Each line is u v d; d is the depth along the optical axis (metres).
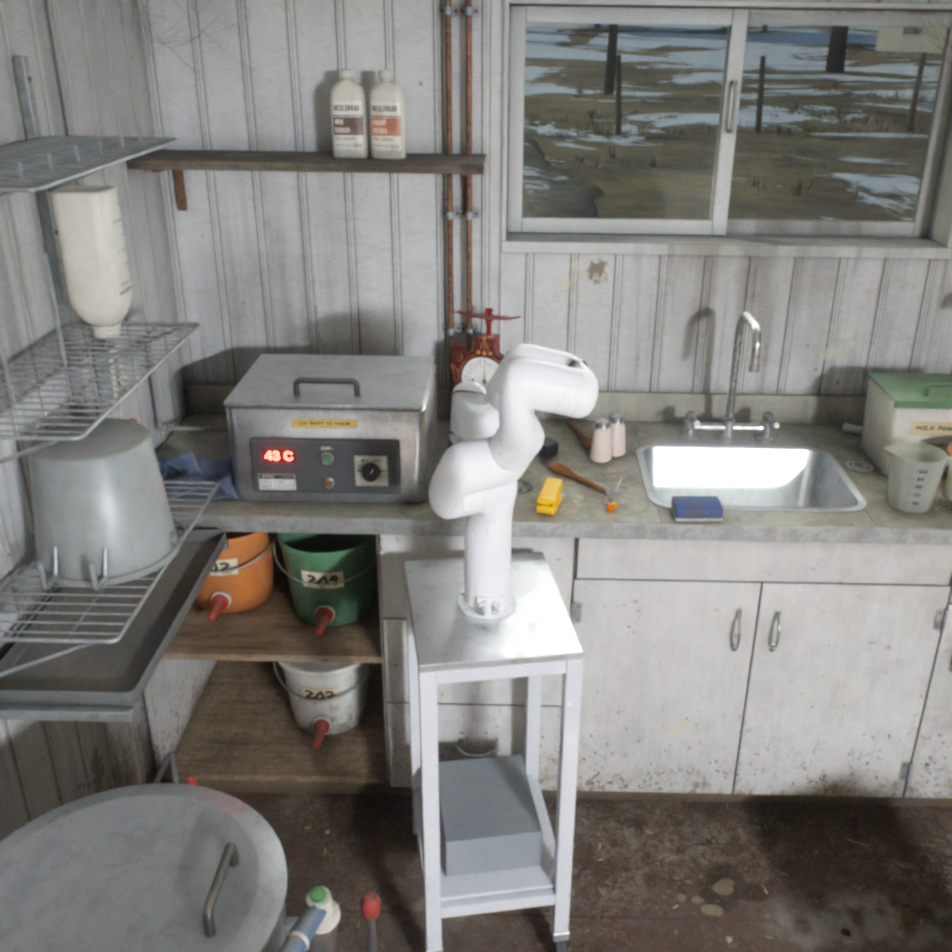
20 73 1.837
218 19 2.440
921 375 2.591
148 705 2.554
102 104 2.244
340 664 2.705
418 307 2.734
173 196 2.619
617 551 2.323
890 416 2.455
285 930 1.417
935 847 2.587
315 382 2.260
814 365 2.785
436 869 2.084
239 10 2.427
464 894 2.153
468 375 2.662
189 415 2.841
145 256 2.521
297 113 2.524
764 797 2.718
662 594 2.369
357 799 2.721
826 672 2.455
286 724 2.838
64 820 1.490
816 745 2.549
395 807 2.695
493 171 2.580
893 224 2.751
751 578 2.348
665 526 2.263
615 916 2.375
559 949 2.224
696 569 2.340
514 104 2.609
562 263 2.677
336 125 2.406
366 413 2.243
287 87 2.502
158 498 1.845
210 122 2.540
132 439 1.803
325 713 2.751
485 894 2.159
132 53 2.414
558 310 2.731
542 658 1.902
